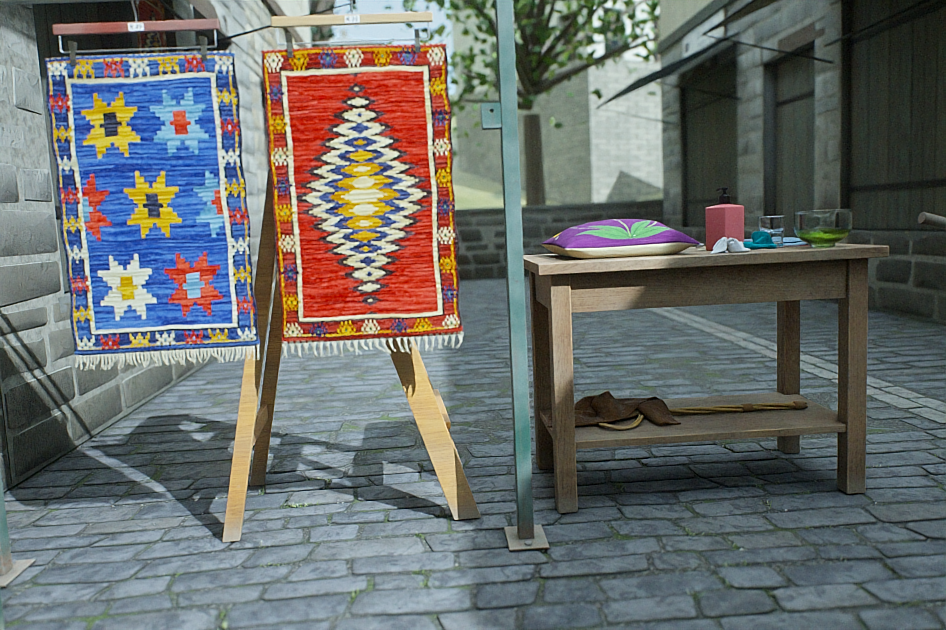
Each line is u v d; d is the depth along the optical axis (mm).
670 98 10012
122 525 2149
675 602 1578
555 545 1894
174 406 3618
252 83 6456
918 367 3699
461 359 4499
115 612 1651
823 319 5371
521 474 1884
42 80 3026
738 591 1609
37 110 2817
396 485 2371
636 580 1684
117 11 3817
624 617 1528
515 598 1628
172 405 3640
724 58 8153
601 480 2323
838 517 1962
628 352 4452
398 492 2307
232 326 1823
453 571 1767
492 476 2423
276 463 2665
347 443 2857
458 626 1527
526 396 1862
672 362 4105
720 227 2140
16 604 1715
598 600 1606
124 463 2743
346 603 1643
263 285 1933
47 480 2591
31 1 1711
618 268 1971
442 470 2045
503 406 3310
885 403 3064
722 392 3367
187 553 1942
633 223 2100
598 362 4211
